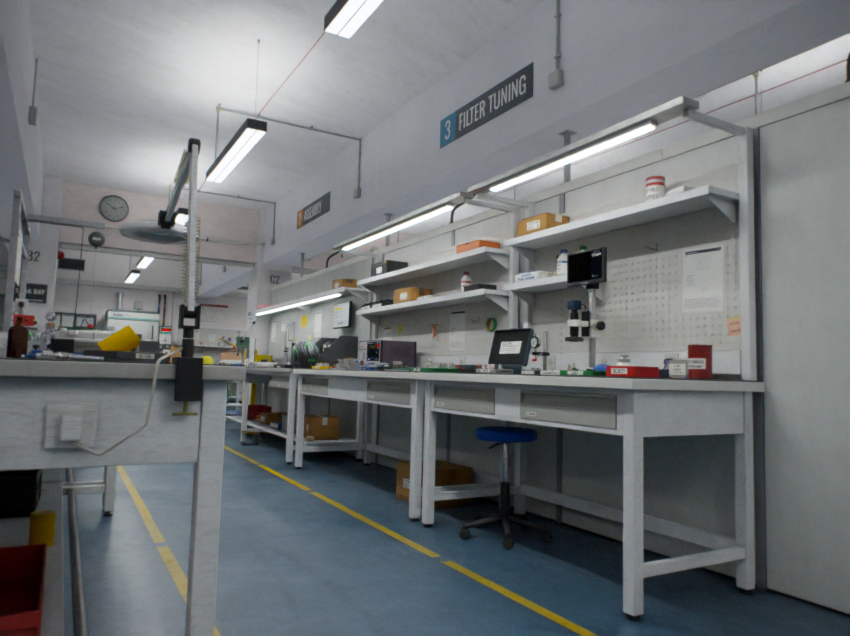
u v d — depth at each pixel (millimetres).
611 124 3716
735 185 2824
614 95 3333
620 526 3266
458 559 2901
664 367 2932
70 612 2158
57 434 1179
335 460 5970
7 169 4919
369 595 2403
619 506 3280
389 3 3945
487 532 3411
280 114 5715
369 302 6078
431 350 4963
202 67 4859
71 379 1207
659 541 3051
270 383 6225
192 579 1289
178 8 4065
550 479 3748
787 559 2519
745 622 2239
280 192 8246
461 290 4392
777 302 2623
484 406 3072
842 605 2335
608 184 3497
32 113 4707
